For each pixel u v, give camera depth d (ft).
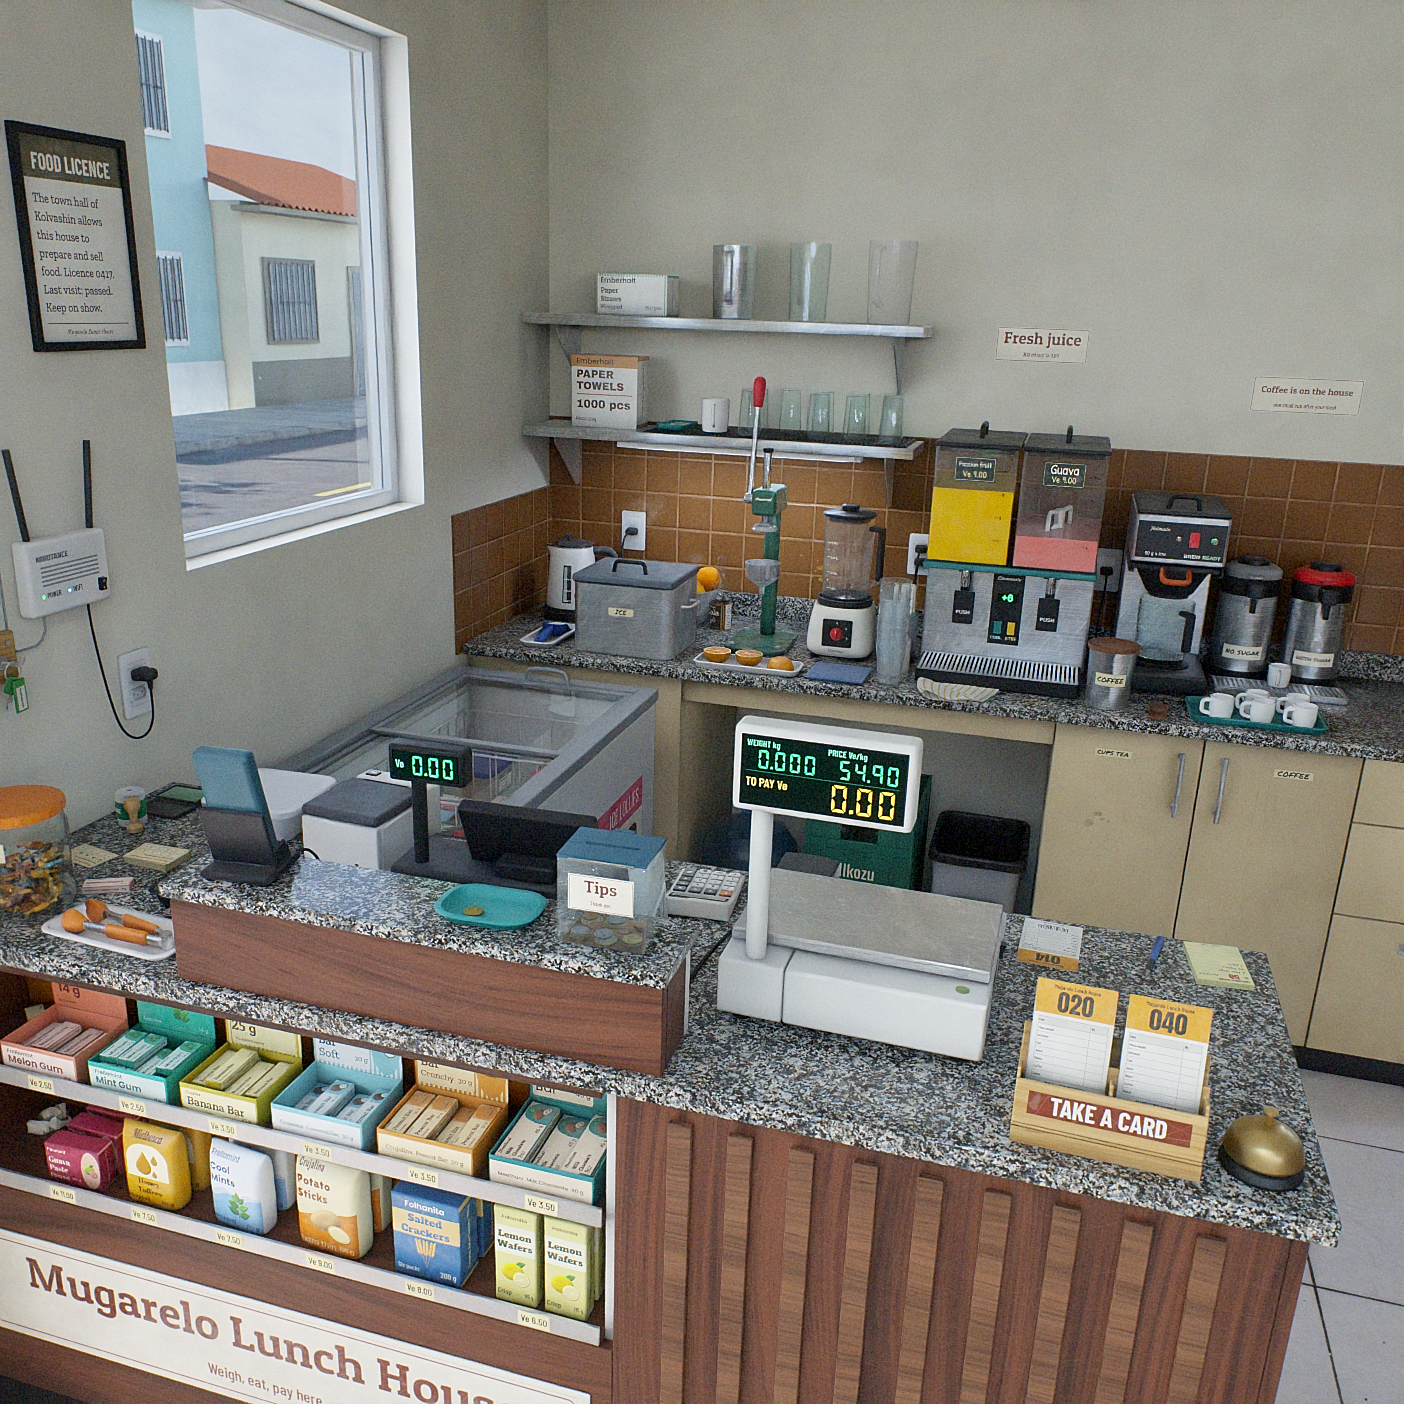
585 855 4.747
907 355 11.332
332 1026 5.227
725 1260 5.026
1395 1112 9.814
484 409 11.094
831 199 11.137
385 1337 5.755
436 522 10.489
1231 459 10.777
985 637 10.705
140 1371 6.357
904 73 10.675
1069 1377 4.747
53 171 6.226
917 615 10.818
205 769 5.118
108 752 7.097
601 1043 4.900
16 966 5.675
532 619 12.014
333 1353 5.879
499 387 11.330
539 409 12.227
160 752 7.518
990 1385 4.863
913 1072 4.950
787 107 11.023
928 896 5.632
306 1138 5.563
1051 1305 4.644
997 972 5.721
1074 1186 4.433
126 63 6.627
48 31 6.122
